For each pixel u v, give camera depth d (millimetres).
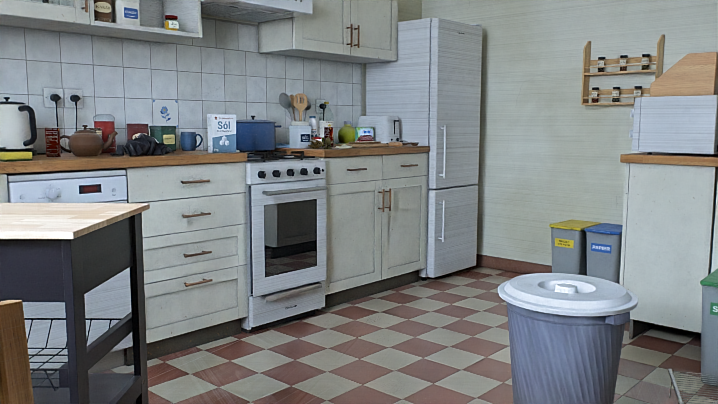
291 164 3244
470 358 2888
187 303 2909
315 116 3969
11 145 2609
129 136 3076
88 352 1272
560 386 2066
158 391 2520
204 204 2922
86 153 2639
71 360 1184
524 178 4452
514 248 4551
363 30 3991
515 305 2134
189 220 2871
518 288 2155
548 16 4235
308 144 3642
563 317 2015
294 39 3578
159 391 2520
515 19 4394
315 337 3160
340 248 3624
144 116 3288
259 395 2487
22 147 2636
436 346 3041
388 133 4120
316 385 2583
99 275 1301
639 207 3078
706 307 2573
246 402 2424
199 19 3119
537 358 2088
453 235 4338
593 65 4055
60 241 1165
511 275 4470
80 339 1199
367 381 2625
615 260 3754
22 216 1316
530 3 4311
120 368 2754
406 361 2847
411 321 3423
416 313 3567
